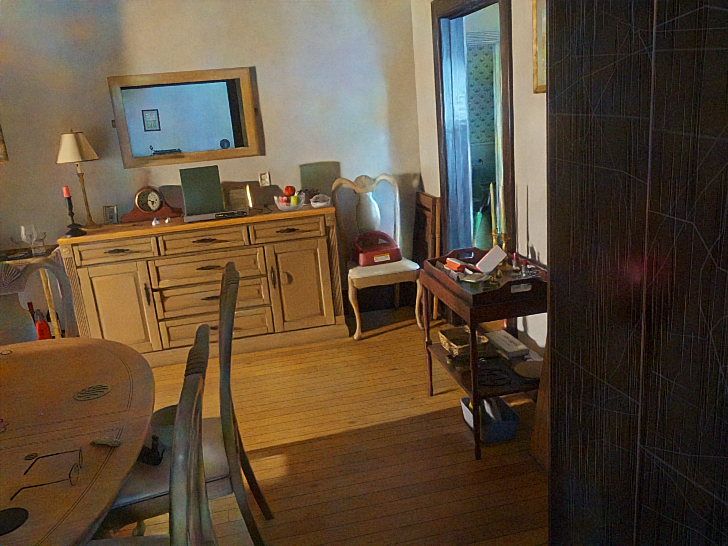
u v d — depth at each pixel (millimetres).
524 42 2855
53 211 4219
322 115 4443
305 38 4292
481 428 2865
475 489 2556
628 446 145
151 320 4048
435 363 3809
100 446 1612
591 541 169
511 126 3073
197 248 3999
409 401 3355
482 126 8339
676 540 114
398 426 3105
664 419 113
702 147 95
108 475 1474
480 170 8484
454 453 2828
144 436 1652
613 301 143
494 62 6171
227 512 2545
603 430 155
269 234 4078
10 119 4029
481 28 5976
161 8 4058
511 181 3146
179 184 4350
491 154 8461
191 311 4090
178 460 1181
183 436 1177
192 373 1333
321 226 4136
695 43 93
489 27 5990
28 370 2172
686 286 102
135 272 3961
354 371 3794
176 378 3916
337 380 3689
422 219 4621
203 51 4174
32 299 4329
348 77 4417
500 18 3017
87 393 1936
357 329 4292
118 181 4260
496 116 6310
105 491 1410
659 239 107
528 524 2323
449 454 2823
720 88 90
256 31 4214
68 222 4256
